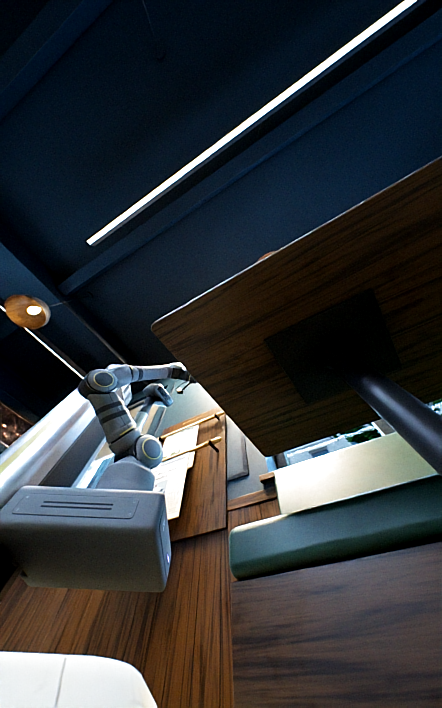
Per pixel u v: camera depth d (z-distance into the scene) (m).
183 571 0.893
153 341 3.145
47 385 3.542
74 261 2.680
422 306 0.514
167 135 2.138
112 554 0.416
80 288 2.826
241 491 1.062
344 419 0.677
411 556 0.335
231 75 1.947
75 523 0.387
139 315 2.973
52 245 2.604
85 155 2.220
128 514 0.402
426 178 0.407
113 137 2.153
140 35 1.854
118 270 2.716
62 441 0.567
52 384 3.530
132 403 2.978
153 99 2.027
